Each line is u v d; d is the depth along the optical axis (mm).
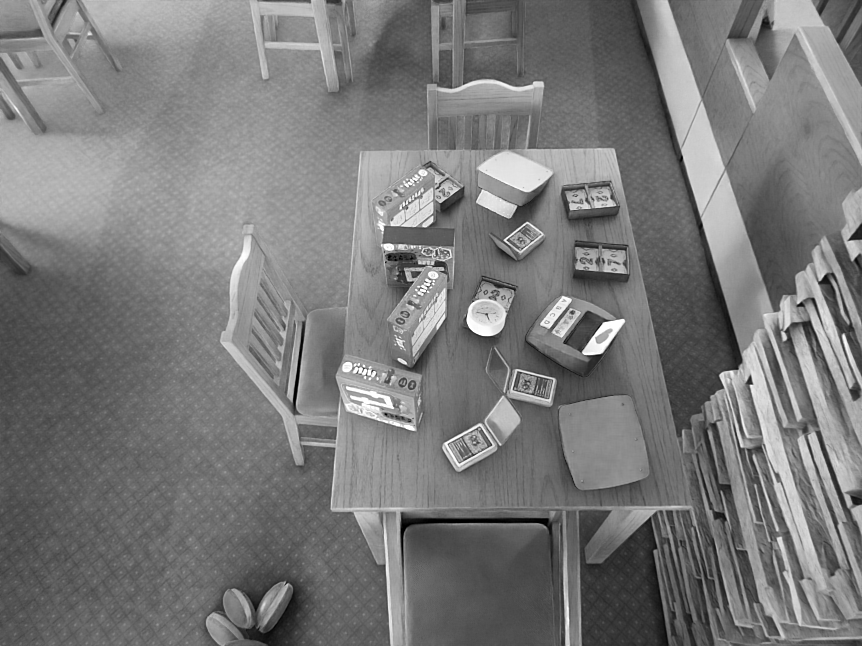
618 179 1890
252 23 3571
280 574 2013
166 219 2806
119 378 2390
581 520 2092
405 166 1928
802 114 1913
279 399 1752
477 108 2016
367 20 3573
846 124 1708
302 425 2281
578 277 1695
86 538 2080
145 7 3664
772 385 1211
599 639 1905
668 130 3072
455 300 1666
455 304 1660
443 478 1414
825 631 1244
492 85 1957
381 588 1988
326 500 2136
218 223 2791
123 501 2143
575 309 1597
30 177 2952
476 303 1571
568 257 1737
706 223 2606
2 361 2435
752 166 2221
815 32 1914
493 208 1826
